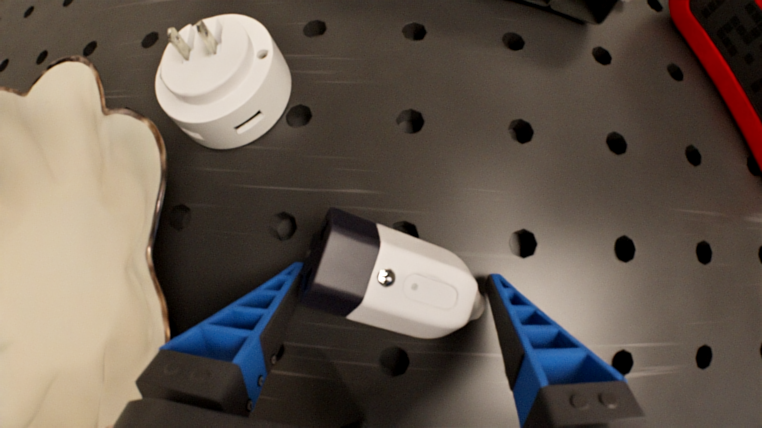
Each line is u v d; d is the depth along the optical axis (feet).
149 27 0.597
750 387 0.400
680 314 0.439
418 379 0.446
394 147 0.515
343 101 0.535
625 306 0.449
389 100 0.532
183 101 0.446
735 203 0.469
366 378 0.450
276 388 0.451
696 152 0.499
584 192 0.488
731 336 0.423
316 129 0.527
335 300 0.355
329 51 0.556
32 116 0.429
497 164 0.503
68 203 0.489
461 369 0.446
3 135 0.448
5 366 0.406
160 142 0.364
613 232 0.473
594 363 0.271
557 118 0.514
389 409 0.439
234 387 0.255
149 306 0.357
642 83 0.523
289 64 0.555
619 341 0.439
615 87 0.522
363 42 0.557
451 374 0.445
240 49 0.429
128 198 0.455
